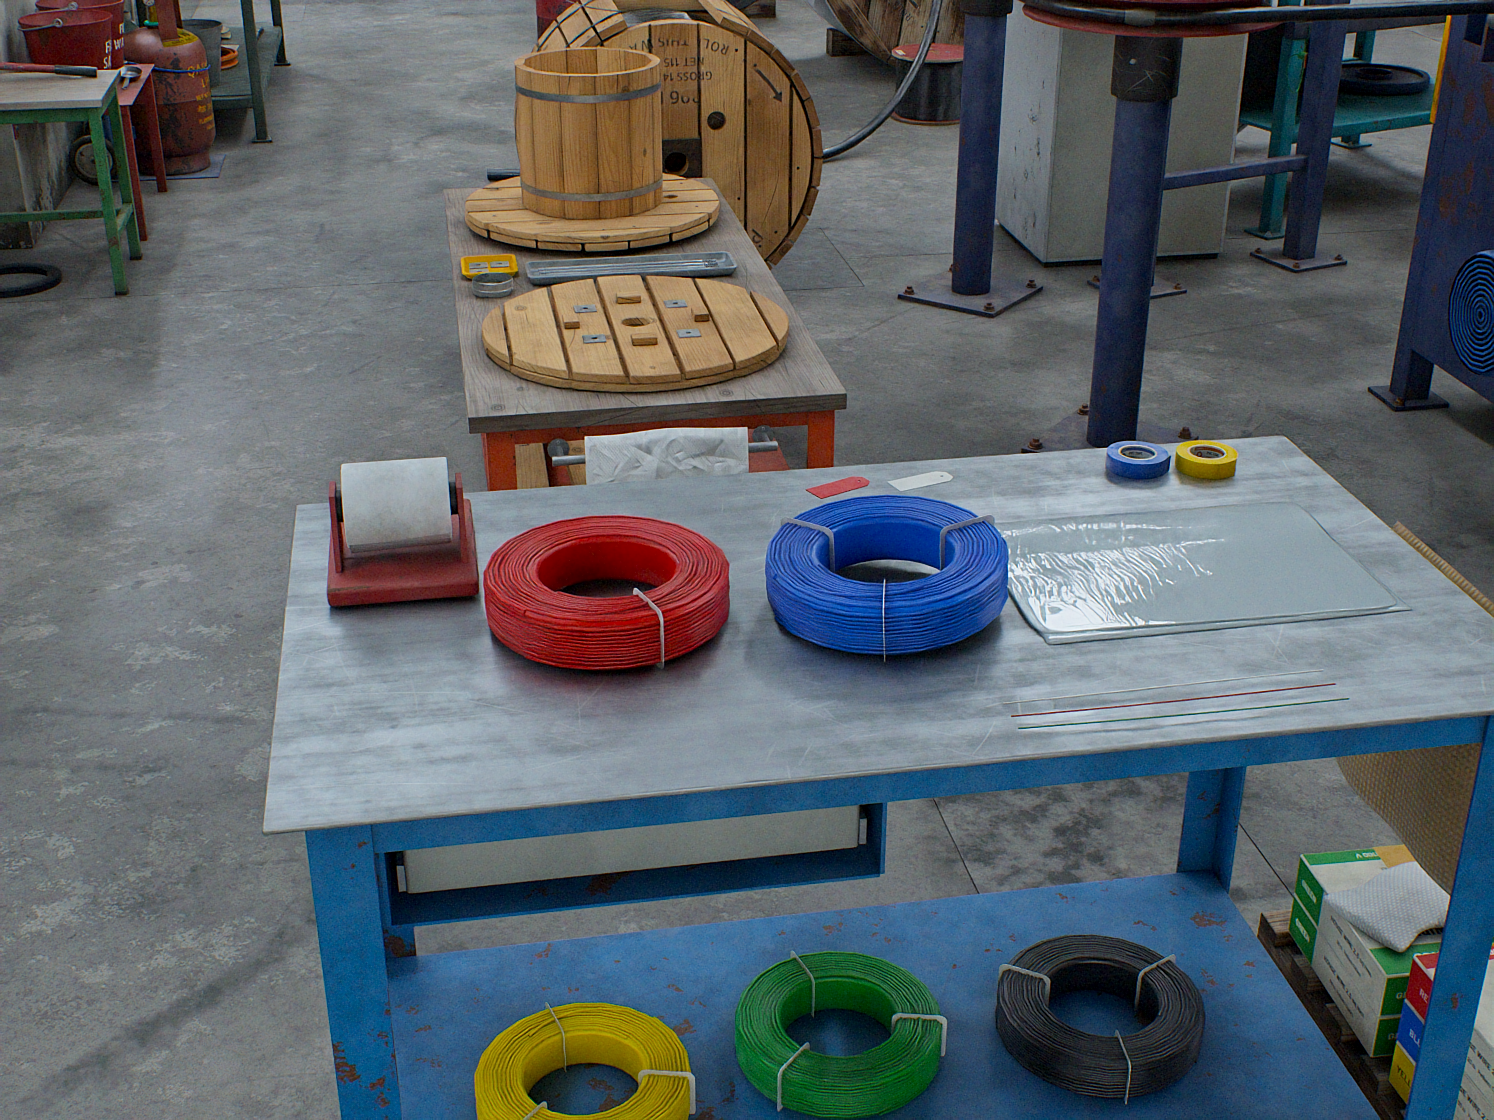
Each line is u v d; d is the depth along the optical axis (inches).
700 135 191.84
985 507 75.15
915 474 78.18
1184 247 213.77
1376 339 190.05
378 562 68.62
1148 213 152.81
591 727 59.71
